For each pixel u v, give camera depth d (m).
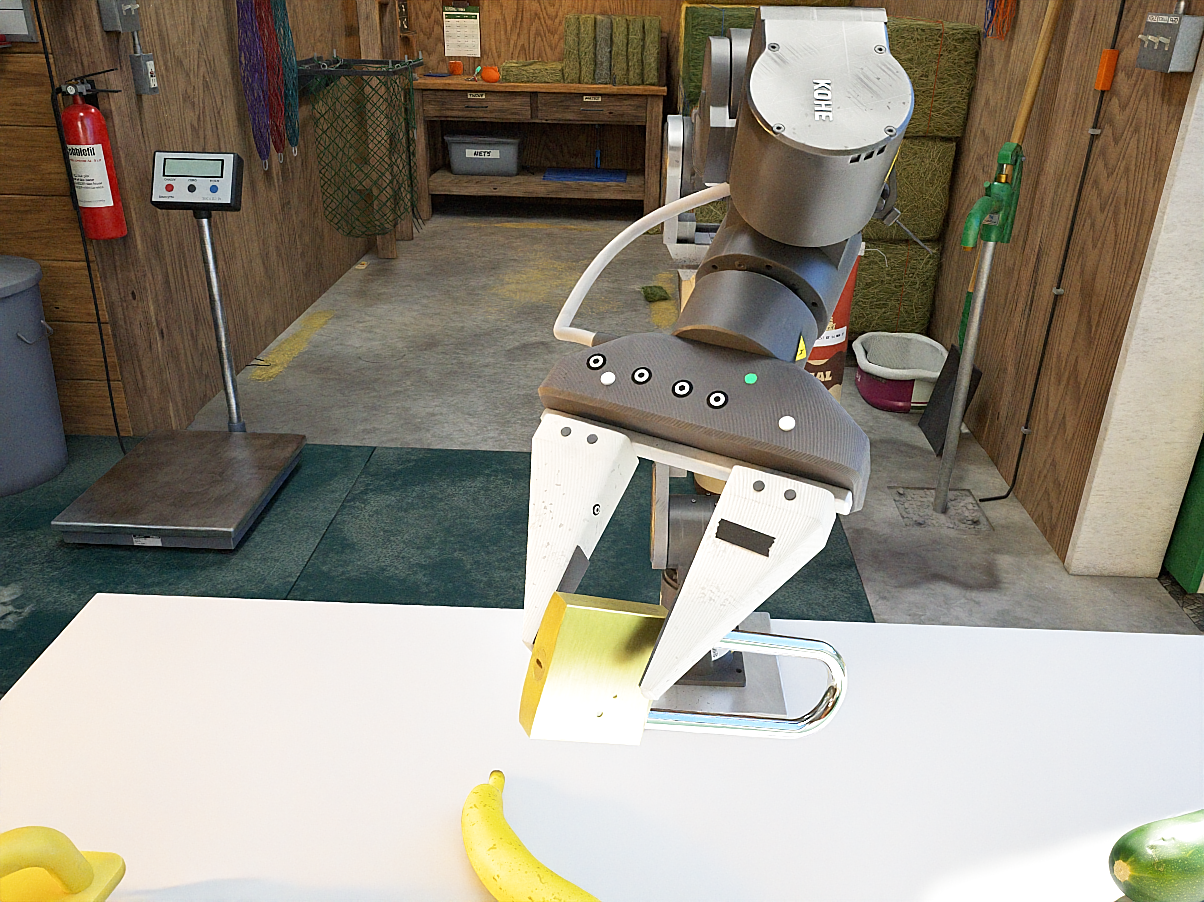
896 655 0.862
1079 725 0.785
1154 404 2.225
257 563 2.409
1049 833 0.684
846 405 3.387
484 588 2.329
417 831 0.675
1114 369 2.246
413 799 0.701
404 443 3.044
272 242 3.817
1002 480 2.893
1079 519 2.386
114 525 2.391
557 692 0.334
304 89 4.090
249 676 0.820
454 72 5.881
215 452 2.758
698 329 0.377
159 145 2.908
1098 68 2.383
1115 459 2.289
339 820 0.682
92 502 2.486
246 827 0.675
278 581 2.339
